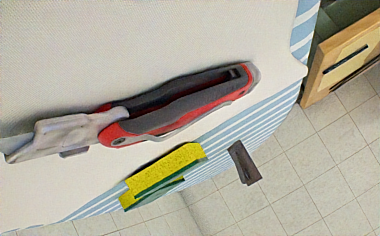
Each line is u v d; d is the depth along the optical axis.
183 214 1.155
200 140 0.360
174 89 0.172
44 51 0.102
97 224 0.634
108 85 0.147
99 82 0.140
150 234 0.826
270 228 1.164
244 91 0.199
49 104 0.134
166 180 0.314
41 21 0.089
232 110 0.306
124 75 0.147
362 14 0.648
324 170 1.148
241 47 0.184
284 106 0.436
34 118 0.137
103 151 0.228
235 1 0.135
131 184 0.322
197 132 0.316
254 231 1.177
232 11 0.142
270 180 1.195
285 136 1.207
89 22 0.102
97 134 0.156
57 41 0.102
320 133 1.174
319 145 1.168
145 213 0.875
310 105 1.173
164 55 0.149
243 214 1.199
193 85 0.180
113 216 0.712
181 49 0.152
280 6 0.159
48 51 0.104
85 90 0.140
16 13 0.080
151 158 0.318
